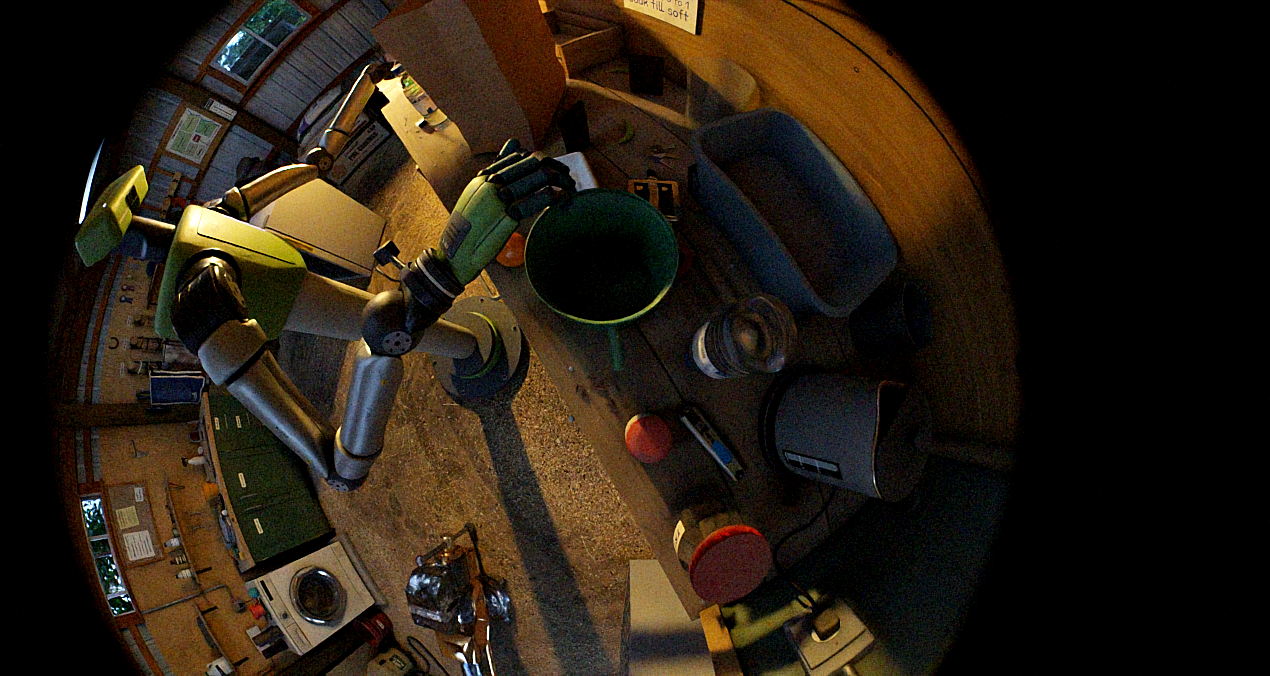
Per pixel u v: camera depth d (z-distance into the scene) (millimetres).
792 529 312
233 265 257
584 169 371
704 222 361
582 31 366
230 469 1246
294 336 2020
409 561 1617
